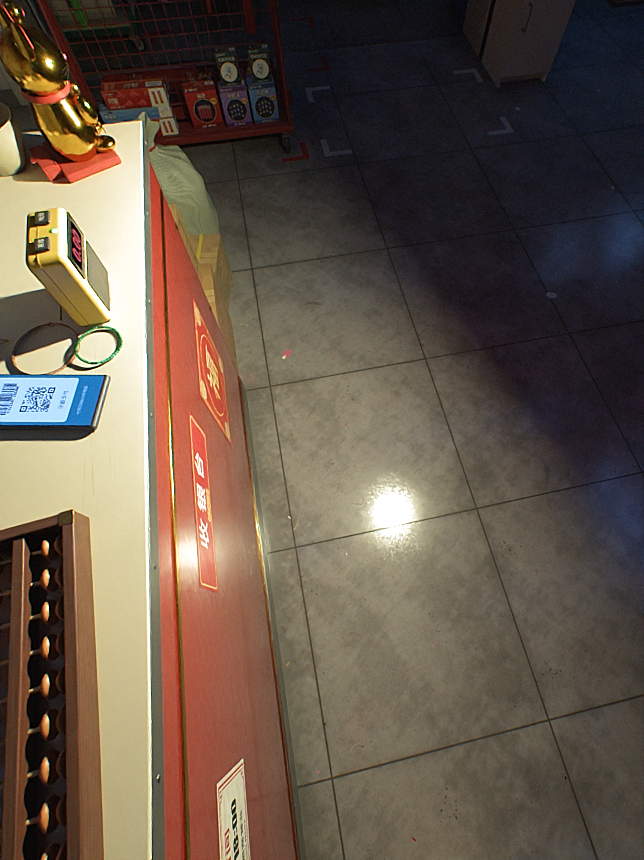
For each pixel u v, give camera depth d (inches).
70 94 25.23
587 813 42.46
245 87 76.12
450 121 91.00
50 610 15.81
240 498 42.83
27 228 19.47
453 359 65.27
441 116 91.74
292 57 101.26
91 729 14.59
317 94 94.95
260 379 63.59
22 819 13.37
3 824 13.12
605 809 42.60
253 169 84.00
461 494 56.28
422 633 49.22
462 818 42.22
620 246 75.62
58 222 19.58
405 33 106.12
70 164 27.31
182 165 60.92
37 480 18.94
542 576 51.93
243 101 77.96
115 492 18.73
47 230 19.32
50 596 16.91
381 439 59.57
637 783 43.49
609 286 71.67
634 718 45.81
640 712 46.05
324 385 63.21
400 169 84.23
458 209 79.44
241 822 24.31
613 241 76.14
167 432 24.47
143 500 18.58
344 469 57.68
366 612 50.16
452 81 97.38
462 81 97.39
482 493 56.35
